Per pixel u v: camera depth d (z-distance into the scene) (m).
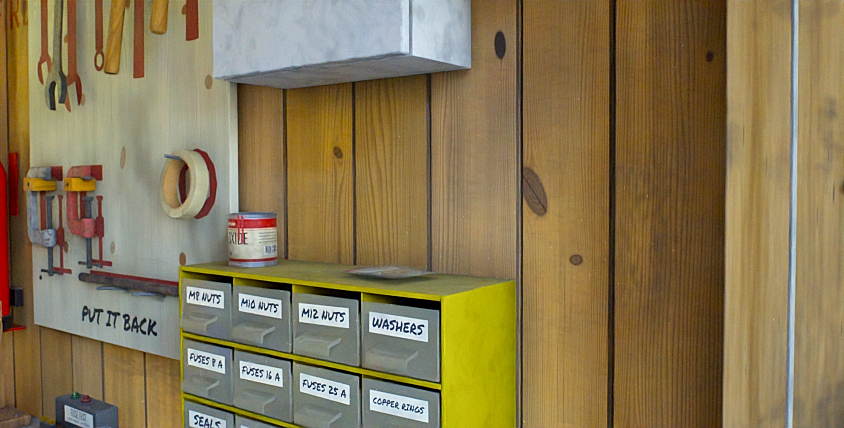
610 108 0.872
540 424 0.938
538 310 0.935
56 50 1.485
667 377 0.838
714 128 0.800
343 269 1.061
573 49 0.896
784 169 0.609
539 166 0.929
